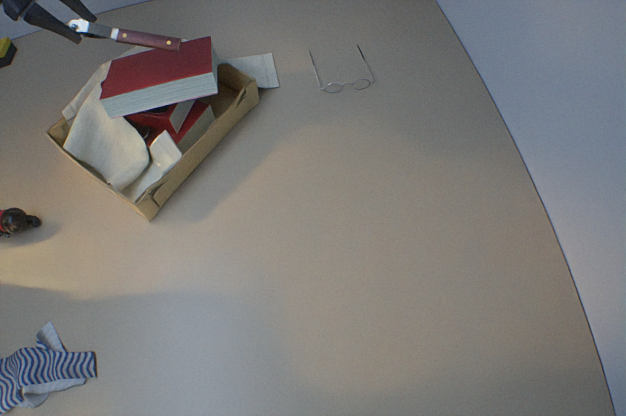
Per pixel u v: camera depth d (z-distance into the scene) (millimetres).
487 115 739
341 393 523
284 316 577
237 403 520
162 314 583
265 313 580
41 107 807
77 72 853
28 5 451
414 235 629
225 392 528
